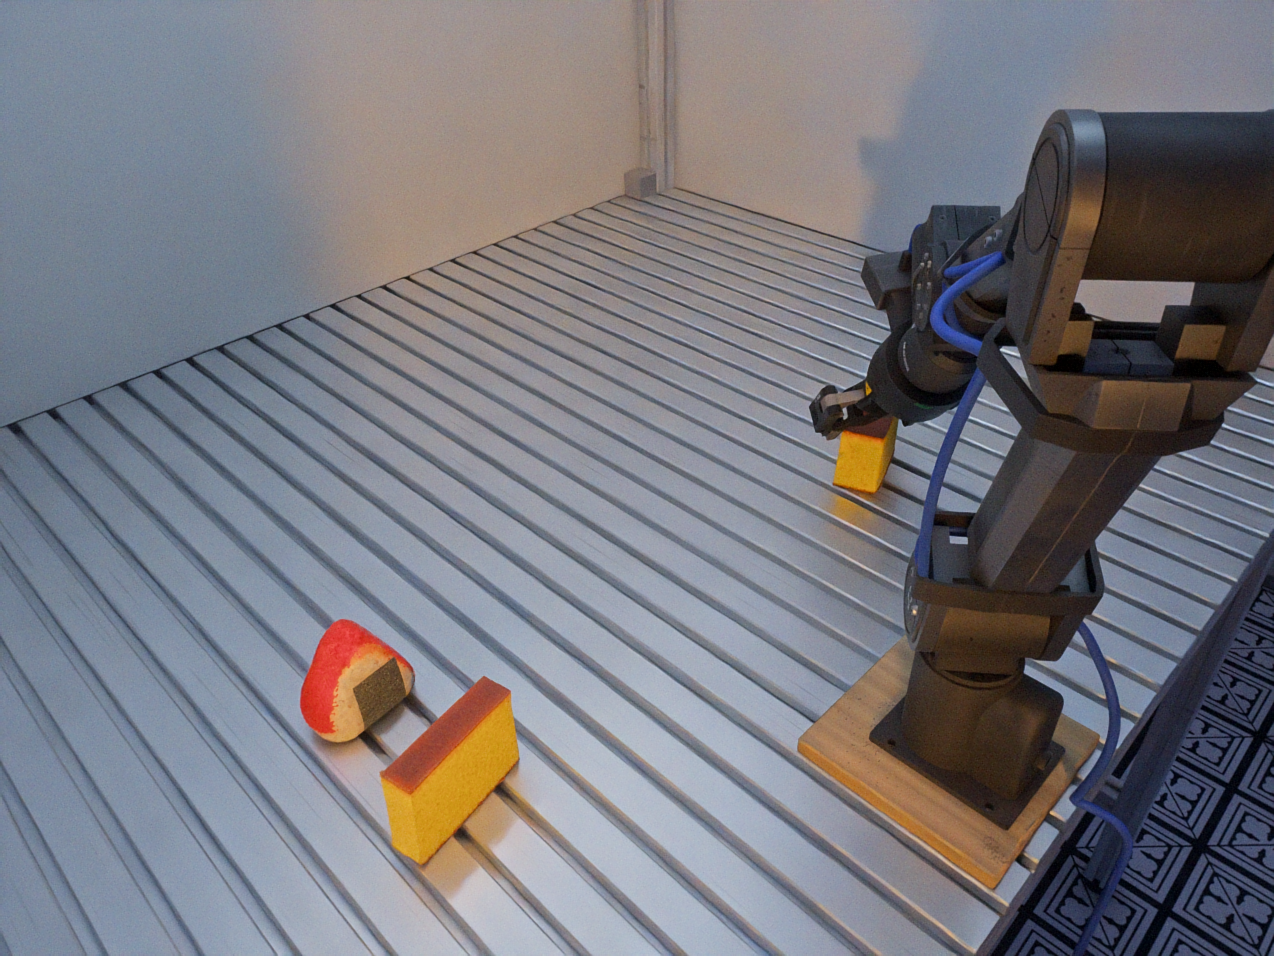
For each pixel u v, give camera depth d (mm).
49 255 979
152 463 972
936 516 536
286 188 1129
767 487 901
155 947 553
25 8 885
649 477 910
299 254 1174
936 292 598
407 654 732
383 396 1068
